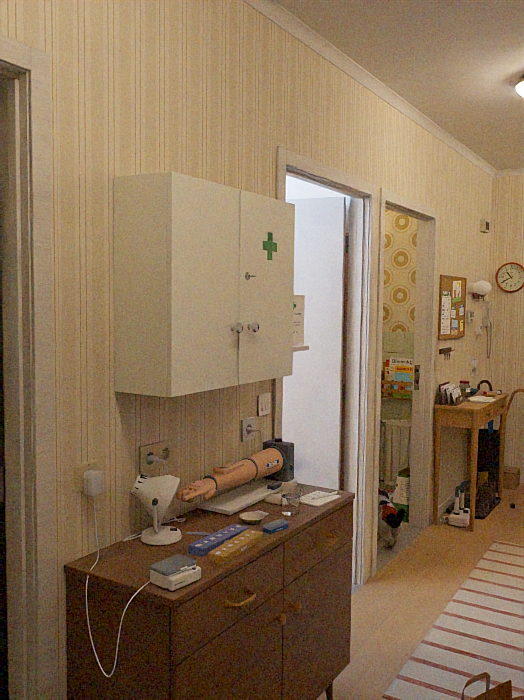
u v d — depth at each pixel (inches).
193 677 64.33
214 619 66.91
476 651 112.06
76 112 67.43
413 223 186.03
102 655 66.84
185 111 82.15
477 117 153.99
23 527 65.63
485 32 105.52
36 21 62.77
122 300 72.43
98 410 72.05
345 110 120.89
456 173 182.56
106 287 72.18
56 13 64.71
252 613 73.15
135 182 70.51
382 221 137.36
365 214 132.75
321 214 134.60
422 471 172.82
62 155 66.18
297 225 136.72
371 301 134.43
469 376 204.96
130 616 64.48
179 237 69.39
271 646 77.14
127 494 76.59
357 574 138.09
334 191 127.37
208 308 74.32
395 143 142.72
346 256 137.10
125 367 72.75
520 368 216.75
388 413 192.75
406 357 188.95
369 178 131.71
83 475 70.40
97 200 70.45
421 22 102.05
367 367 134.53
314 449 138.33
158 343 70.07
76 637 68.73
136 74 74.52
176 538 75.14
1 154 64.63
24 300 64.03
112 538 74.85
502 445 197.92
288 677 81.12
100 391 72.16
